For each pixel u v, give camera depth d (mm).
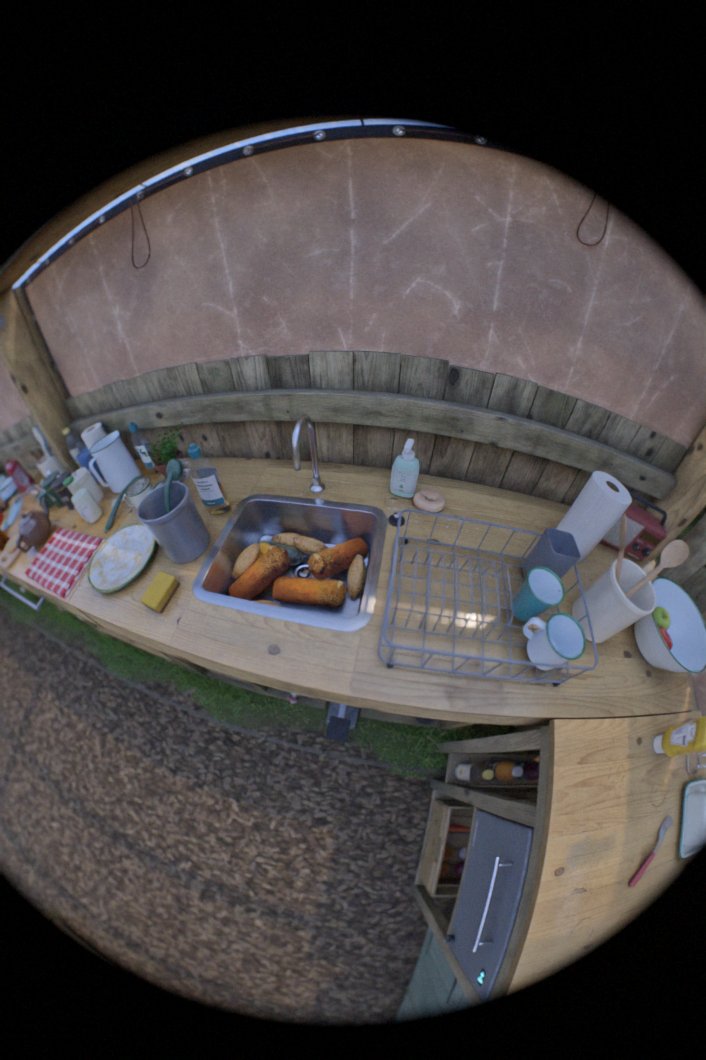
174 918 596
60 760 984
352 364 602
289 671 501
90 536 728
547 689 450
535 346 461
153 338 596
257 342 608
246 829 927
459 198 242
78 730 1110
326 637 539
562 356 453
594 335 376
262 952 544
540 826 326
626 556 629
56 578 631
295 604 745
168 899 656
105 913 508
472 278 385
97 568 637
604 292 285
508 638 519
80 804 864
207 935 567
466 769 803
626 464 536
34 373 566
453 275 392
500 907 286
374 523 742
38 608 683
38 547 727
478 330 480
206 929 588
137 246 348
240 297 503
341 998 381
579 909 180
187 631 548
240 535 760
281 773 1088
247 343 612
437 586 597
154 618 565
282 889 761
